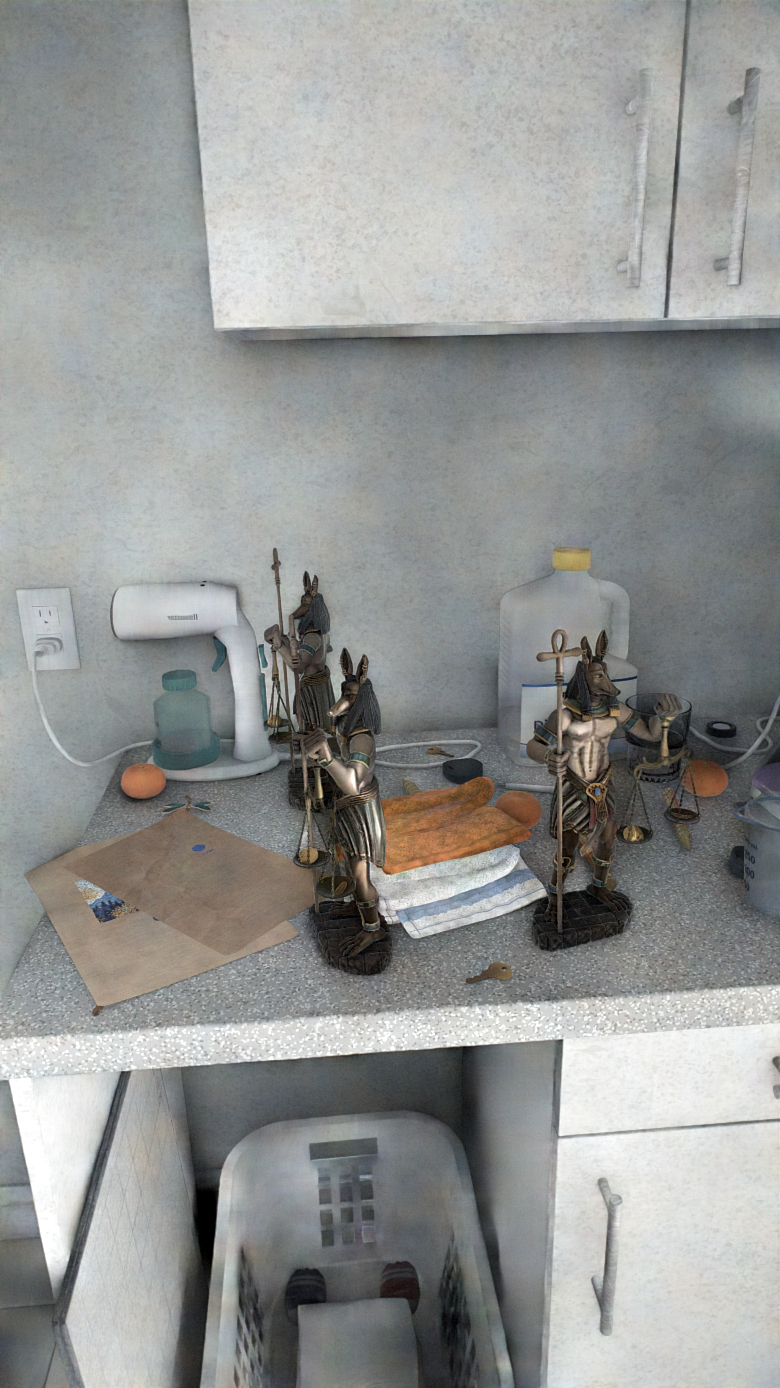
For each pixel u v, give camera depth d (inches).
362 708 29.06
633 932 32.86
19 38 40.02
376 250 32.81
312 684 41.35
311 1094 60.44
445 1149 56.53
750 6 31.17
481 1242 49.67
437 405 46.47
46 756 51.18
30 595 47.93
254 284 32.88
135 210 42.56
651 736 31.19
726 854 37.90
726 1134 33.93
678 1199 34.84
